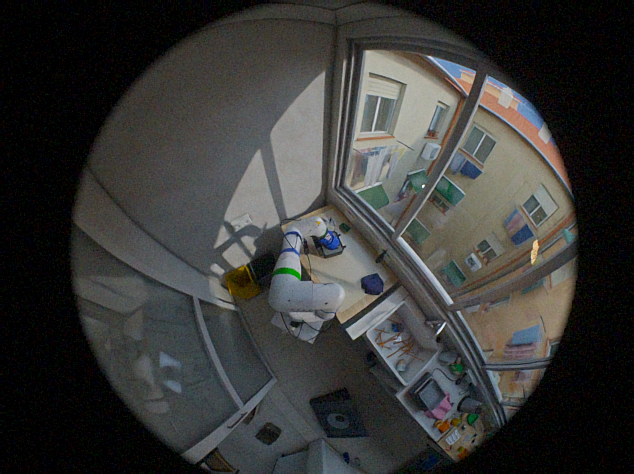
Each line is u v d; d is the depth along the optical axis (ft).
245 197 3.482
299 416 3.662
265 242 5.378
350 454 2.441
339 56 1.426
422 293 3.176
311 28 0.771
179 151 1.645
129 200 1.358
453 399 1.894
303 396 4.189
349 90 2.079
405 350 3.452
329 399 3.792
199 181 2.385
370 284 3.636
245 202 3.598
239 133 2.171
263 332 5.471
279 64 1.341
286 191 4.137
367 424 3.411
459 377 2.245
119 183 0.980
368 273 3.909
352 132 2.973
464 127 1.041
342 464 1.824
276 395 4.119
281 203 4.393
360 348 5.291
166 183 1.861
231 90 1.385
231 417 1.413
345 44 1.121
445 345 2.837
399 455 2.002
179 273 3.055
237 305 5.944
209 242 3.754
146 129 0.863
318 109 2.555
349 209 4.414
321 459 1.764
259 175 3.239
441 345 2.854
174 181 1.971
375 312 3.404
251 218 4.142
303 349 5.235
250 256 5.465
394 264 3.747
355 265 4.014
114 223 1.058
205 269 4.401
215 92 1.251
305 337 3.254
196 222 3.025
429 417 1.726
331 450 2.526
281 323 3.393
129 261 1.278
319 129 3.032
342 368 4.869
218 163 2.389
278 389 4.274
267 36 0.725
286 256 2.162
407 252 3.345
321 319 2.853
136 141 0.844
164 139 1.266
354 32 0.790
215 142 2.015
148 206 1.813
